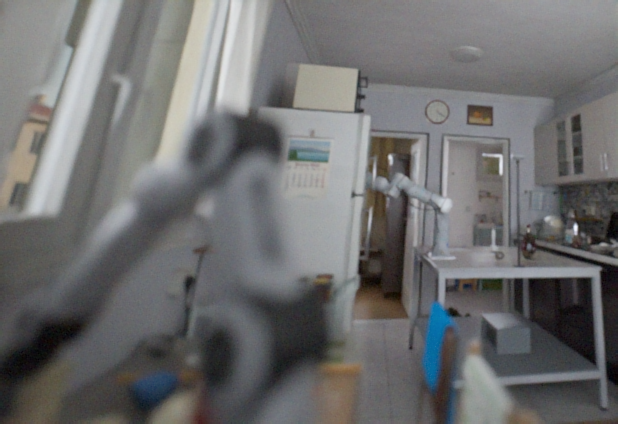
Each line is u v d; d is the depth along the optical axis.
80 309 0.601
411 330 3.533
